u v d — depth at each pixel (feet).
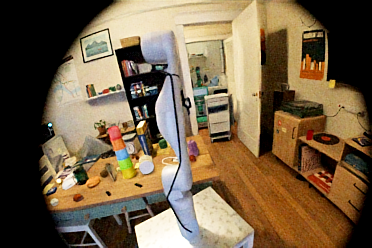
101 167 4.026
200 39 11.581
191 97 8.785
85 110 7.892
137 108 7.784
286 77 7.540
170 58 1.384
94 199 2.827
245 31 6.478
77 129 8.192
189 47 14.409
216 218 2.344
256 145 7.741
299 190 5.528
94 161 4.336
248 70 7.113
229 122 9.763
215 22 7.487
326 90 5.376
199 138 4.879
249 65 6.895
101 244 3.808
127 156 3.261
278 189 5.771
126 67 6.879
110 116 8.344
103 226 5.210
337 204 4.179
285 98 6.736
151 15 6.734
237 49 7.830
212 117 9.531
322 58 5.131
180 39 7.437
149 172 3.438
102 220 5.474
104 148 6.008
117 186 3.136
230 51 11.836
